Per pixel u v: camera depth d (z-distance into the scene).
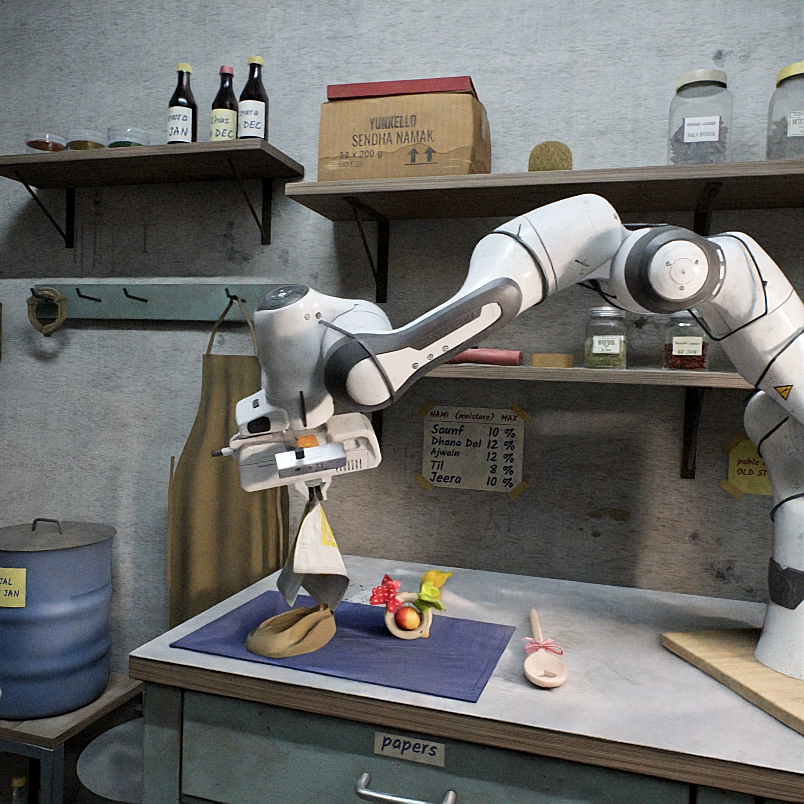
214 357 1.582
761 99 1.319
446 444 1.505
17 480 1.842
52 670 1.491
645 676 0.978
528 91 1.442
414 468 1.529
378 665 0.974
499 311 0.862
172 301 1.670
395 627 1.068
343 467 1.020
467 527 1.498
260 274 1.626
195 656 0.992
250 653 0.999
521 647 1.067
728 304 0.909
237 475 1.577
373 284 1.548
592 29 1.403
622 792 0.813
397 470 1.541
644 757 0.795
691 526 1.370
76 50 1.759
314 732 0.924
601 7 1.397
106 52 1.734
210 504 1.608
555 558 1.447
